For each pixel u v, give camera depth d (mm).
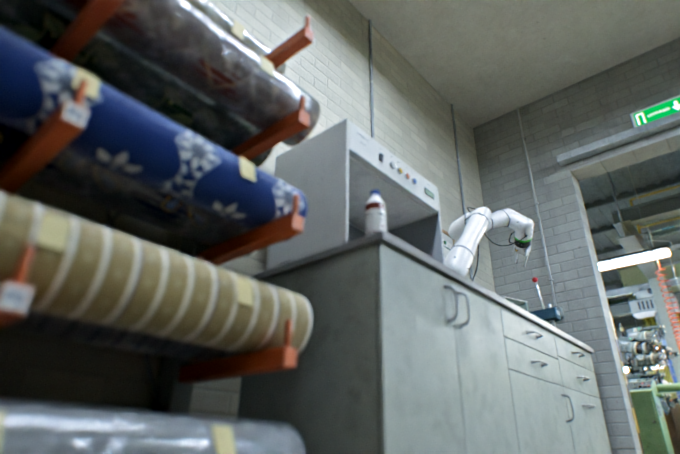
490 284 3756
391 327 1419
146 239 1588
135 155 1119
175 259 1077
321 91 2666
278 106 1534
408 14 3355
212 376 1320
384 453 1239
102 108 1049
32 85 953
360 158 1879
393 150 3130
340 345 1464
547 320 3169
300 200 1480
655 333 5947
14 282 764
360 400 1344
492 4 3273
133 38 1251
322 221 1753
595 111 3747
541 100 4109
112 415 904
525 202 3880
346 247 1582
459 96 4113
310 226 1788
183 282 1058
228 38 1399
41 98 968
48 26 1248
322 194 1807
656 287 7048
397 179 2047
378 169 1950
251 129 1701
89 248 920
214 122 1606
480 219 2501
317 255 1664
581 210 3609
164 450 918
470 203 3912
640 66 3630
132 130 1097
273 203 1395
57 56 1245
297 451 1167
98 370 1356
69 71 1017
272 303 1245
